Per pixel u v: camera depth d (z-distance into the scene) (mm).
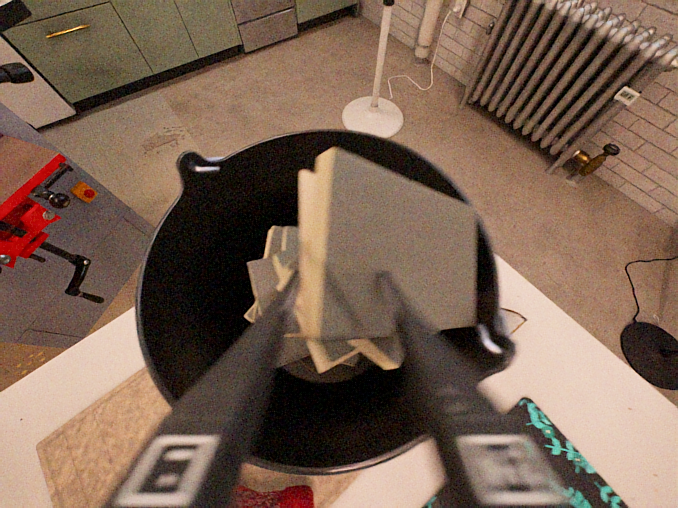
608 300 1248
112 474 350
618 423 395
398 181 183
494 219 1430
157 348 221
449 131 1720
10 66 692
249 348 91
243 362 84
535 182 1551
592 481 360
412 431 204
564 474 363
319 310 139
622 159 1453
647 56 1040
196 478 53
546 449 375
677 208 1383
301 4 1964
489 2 1552
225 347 319
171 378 212
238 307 394
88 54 1488
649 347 1131
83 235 987
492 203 1477
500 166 1599
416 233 193
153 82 1826
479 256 275
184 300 282
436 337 98
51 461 355
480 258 273
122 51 1563
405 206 187
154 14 1532
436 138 1689
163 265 265
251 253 413
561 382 417
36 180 647
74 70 1500
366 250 161
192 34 1703
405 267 184
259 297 266
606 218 1452
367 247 162
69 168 684
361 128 1666
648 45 1035
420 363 86
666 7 1086
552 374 422
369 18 2295
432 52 2001
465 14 1686
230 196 334
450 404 69
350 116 1710
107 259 1104
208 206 315
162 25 1586
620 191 1537
